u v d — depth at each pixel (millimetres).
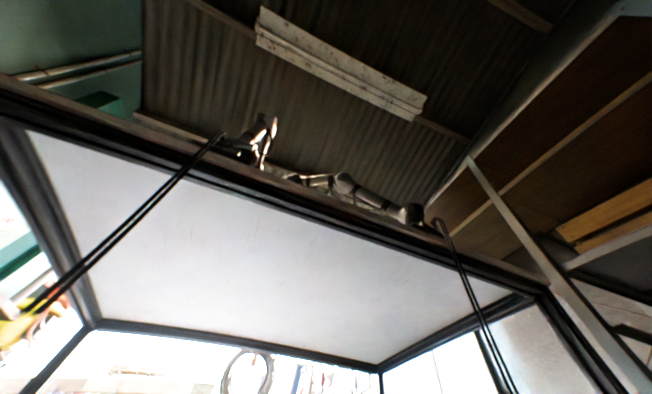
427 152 2335
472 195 1718
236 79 1963
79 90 1515
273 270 832
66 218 688
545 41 1941
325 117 2122
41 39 1290
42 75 1303
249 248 757
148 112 2002
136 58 1826
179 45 1854
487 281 745
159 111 2032
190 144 554
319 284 880
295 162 2286
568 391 1174
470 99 2146
